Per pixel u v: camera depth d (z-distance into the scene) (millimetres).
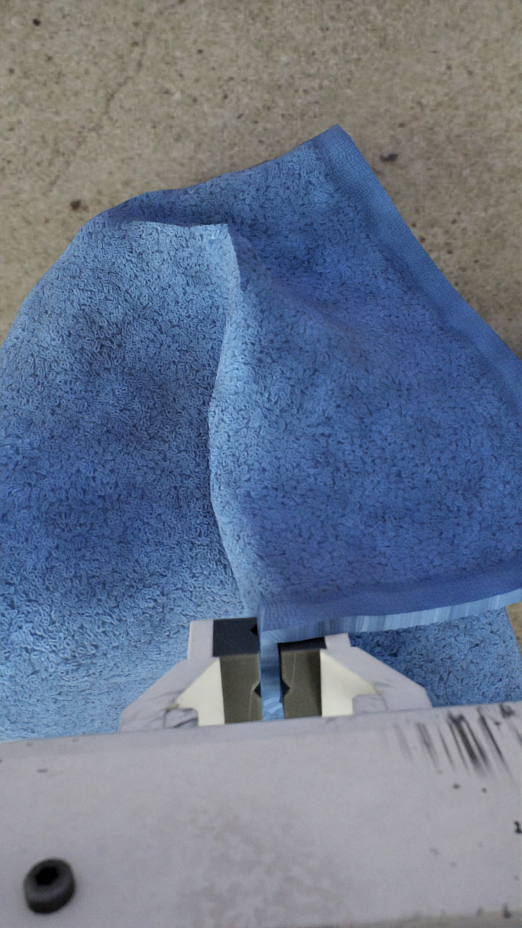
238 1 231
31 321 216
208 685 152
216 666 154
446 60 237
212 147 235
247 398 189
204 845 100
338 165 225
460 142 240
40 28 228
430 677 197
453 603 169
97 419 208
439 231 242
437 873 94
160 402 213
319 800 106
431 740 116
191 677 148
